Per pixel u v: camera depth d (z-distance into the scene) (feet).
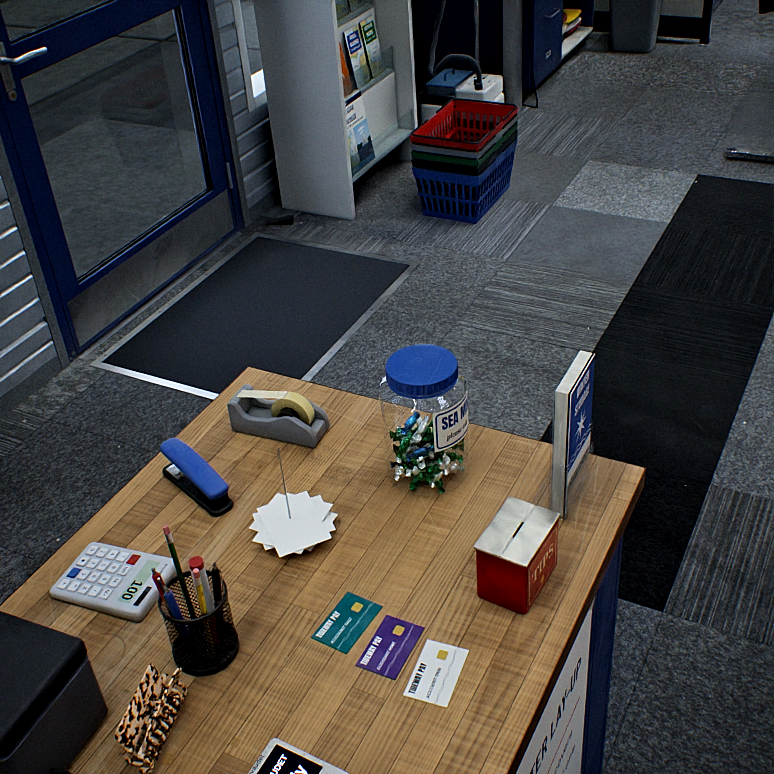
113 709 3.831
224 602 3.825
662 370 10.503
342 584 4.272
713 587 8.039
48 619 4.232
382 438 5.067
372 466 4.894
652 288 11.863
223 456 5.042
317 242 13.460
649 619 7.821
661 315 11.369
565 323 11.379
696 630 7.701
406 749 3.596
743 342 10.813
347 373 10.881
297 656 3.975
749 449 9.377
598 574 4.234
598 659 5.129
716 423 9.725
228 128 13.138
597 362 10.707
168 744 3.686
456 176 13.197
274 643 4.037
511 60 16.190
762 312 11.268
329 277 12.624
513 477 4.752
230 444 5.118
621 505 4.543
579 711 4.925
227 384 10.854
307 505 4.565
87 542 4.601
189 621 3.744
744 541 8.424
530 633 3.984
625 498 4.578
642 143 15.367
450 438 4.502
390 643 3.990
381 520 4.577
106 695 3.888
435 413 4.387
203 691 3.869
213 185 13.177
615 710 7.171
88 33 10.633
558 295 11.889
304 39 12.702
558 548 4.352
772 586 8.003
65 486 9.665
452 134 14.333
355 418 5.220
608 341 11.018
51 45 10.219
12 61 9.618
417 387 4.352
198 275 12.947
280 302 12.205
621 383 10.369
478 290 12.120
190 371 11.113
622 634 7.721
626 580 8.167
